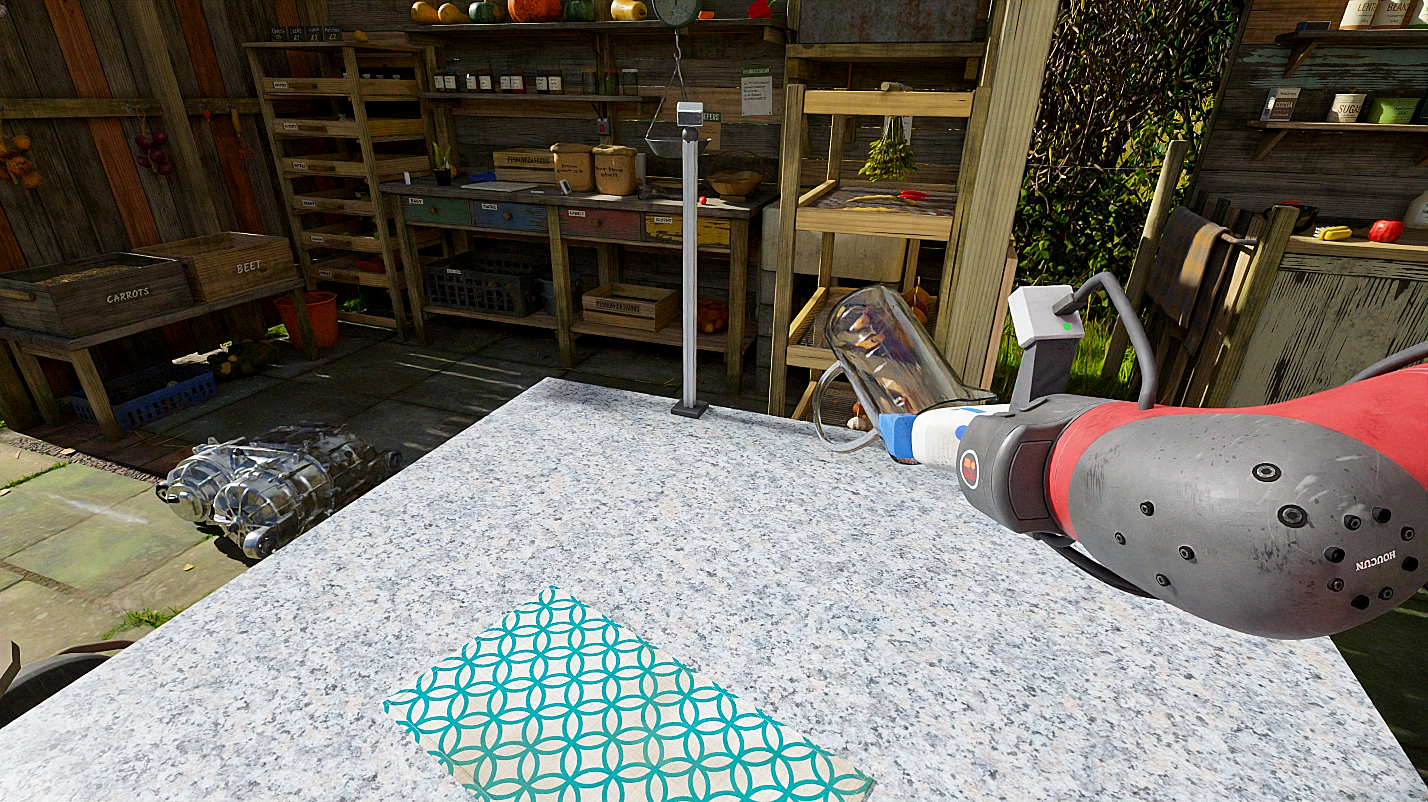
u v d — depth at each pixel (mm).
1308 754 642
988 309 1231
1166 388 2583
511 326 3950
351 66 3087
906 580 866
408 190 3181
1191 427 285
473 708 674
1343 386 297
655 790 598
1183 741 653
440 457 1139
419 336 3586
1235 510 251
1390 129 2211
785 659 741
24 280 2559
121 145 2900
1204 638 779
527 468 1110
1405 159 2370
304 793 593
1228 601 259
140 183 2990
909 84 2855
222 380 3163
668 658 737
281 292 3283
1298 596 241
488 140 3638
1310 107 2398
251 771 611
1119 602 833
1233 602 258
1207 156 2556
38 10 2576
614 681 708
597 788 599
